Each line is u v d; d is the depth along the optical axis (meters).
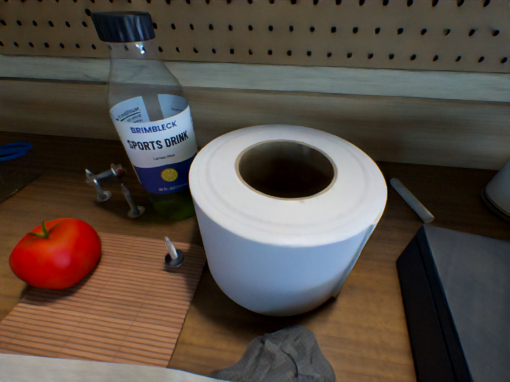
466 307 0.148
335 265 0.153
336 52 0.286
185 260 0.238
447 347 0.145
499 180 0.290
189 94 0.354
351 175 0.174
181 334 0.190
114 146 0.418
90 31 0.310
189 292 0.212
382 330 0.192
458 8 0.244
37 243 0.186
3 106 0.419
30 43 0.334
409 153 0.366
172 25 0.295
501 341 0.134
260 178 0.233
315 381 0.139
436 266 0.171
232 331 0.191
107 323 0.192
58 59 0.366
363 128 0.350
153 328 0.190
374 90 0.330
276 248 0.129
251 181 0.226
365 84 0.326
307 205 0.148
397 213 0.294
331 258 0.143
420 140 0.349
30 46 0.335
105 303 0.205
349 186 0.164
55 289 0.214
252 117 0.364
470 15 0.246
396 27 0.261
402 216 0.290
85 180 0.343
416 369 0.170
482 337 0.135
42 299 0.207
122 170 0.331
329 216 0.142
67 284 0.199
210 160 0.184
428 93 0.322
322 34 0.276
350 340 0.187
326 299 0.202
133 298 0.208
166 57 0.318
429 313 0.167
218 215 0.141
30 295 0.210
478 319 0.143
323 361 0.165
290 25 0.274
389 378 0.169
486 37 0.256
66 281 0.197
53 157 0.390
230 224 0.136
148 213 0.292
